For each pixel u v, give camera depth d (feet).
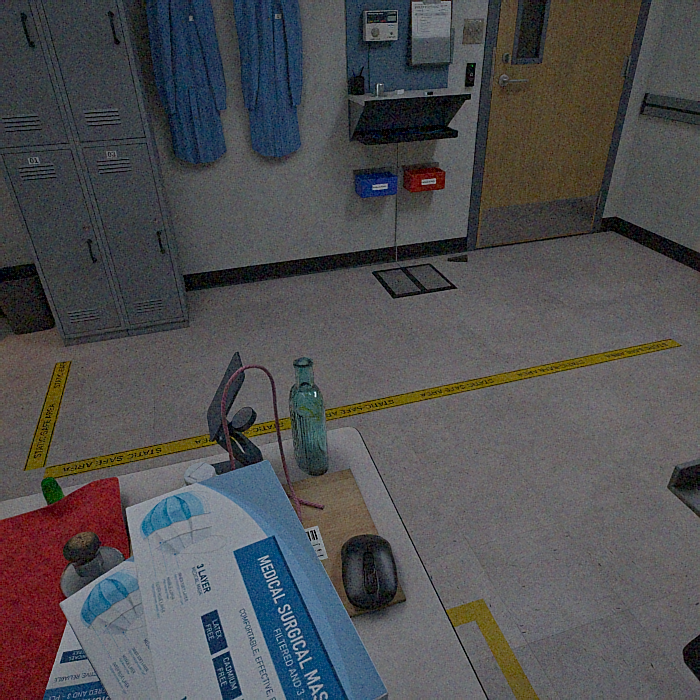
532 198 11.596
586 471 6.121
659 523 5.485
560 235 12.306
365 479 2.464
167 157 9.121
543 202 11.724
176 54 8.225
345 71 9.270
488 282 10.423
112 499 2.266
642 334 8.649
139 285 8.523
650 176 11.410
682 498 0.987
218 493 1.209
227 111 9.040
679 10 10.123
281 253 10.580
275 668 0.883
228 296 10.144
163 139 8.966
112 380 7.866
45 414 7.217
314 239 10.637
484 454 6.391
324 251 10.828
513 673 4.275
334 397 7.403
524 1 14.728
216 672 0.880
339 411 7.138
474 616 4.684
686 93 10.278
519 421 6.889
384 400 7.319
